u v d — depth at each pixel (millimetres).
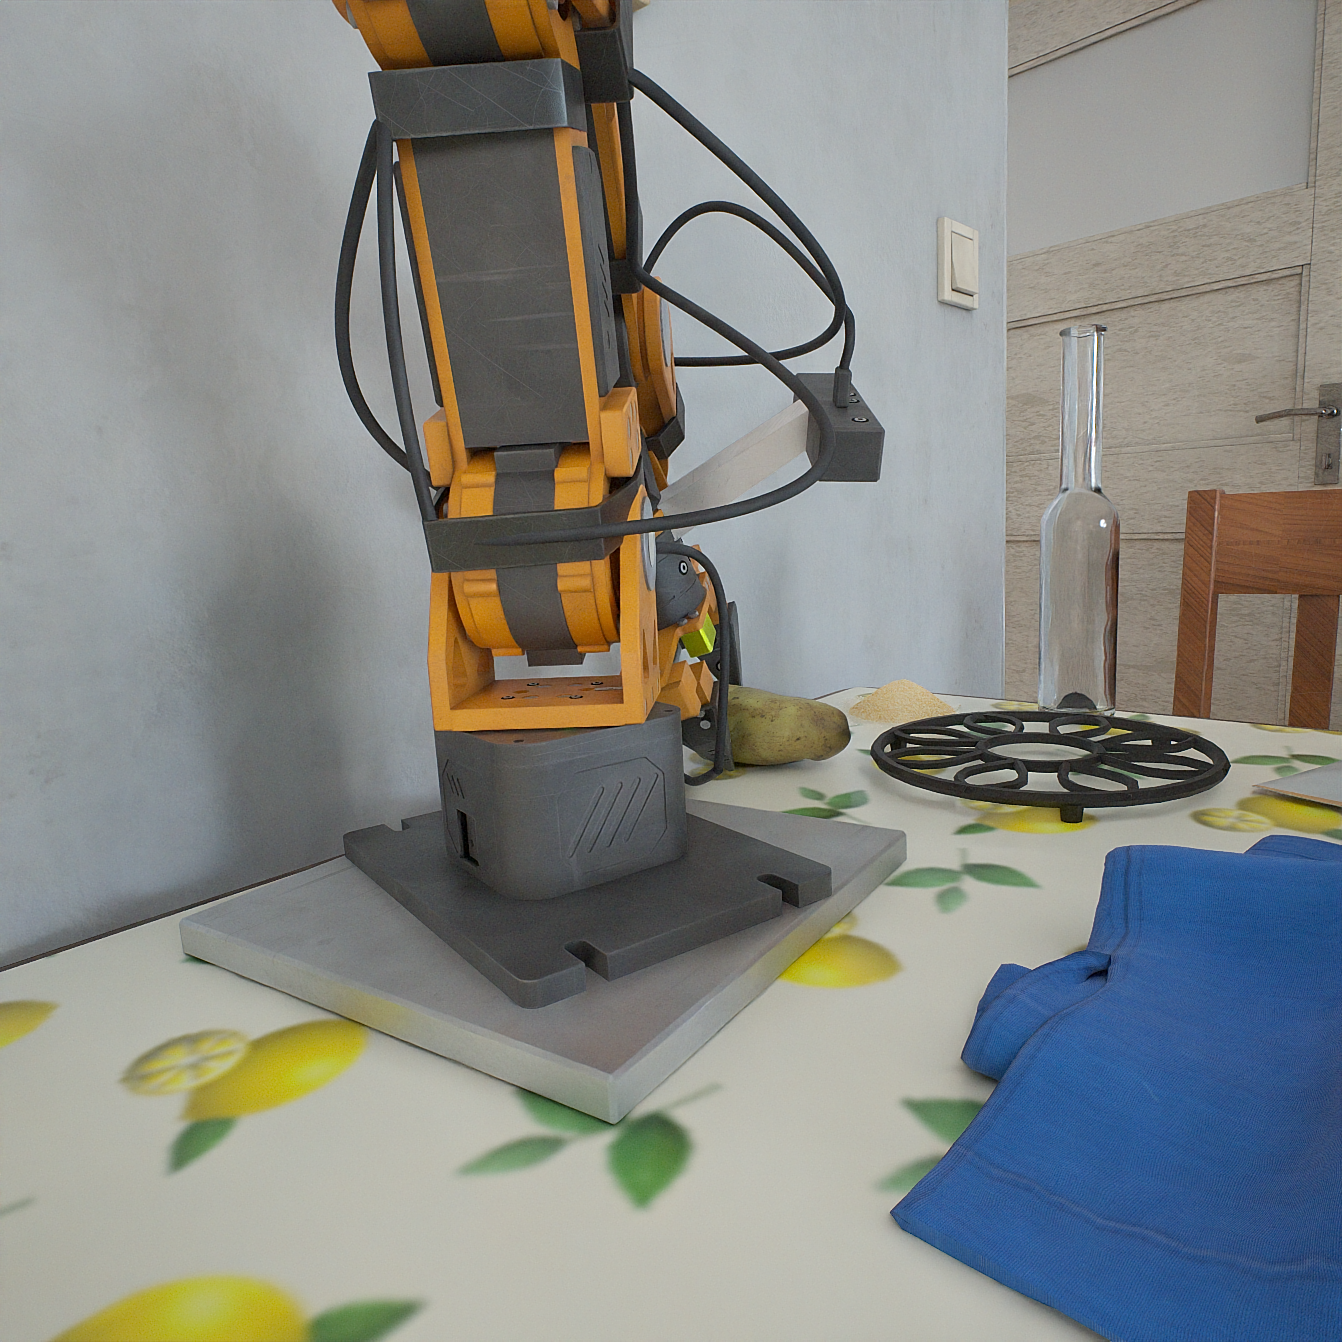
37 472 403
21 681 404
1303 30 1829
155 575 441
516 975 282
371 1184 230
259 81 461
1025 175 2267
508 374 333
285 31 468
